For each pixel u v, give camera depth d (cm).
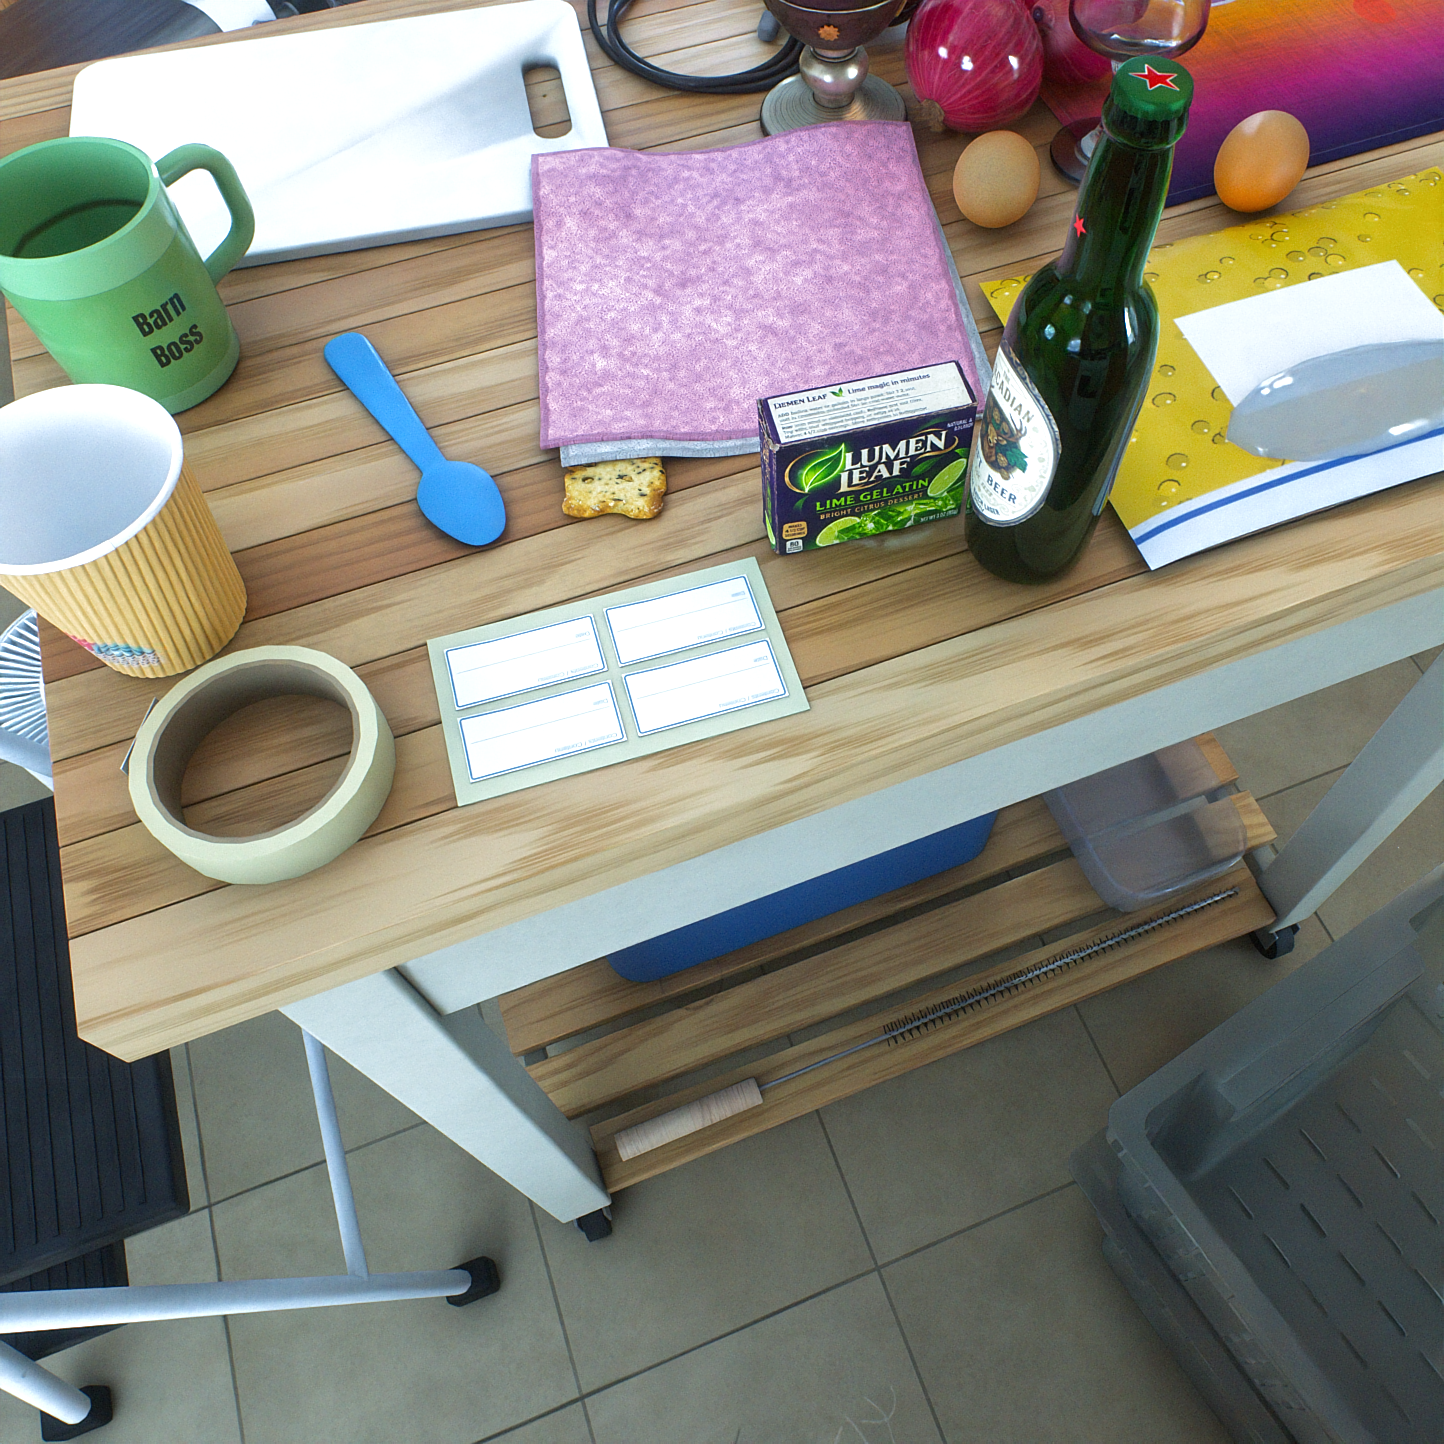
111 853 48.1
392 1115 130.5
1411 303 60.3
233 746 50.4
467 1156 128.4
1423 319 59.7
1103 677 52.5
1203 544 54.3
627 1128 118.2
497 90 70.4
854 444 49.8
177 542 46.9
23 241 55.9
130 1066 87.6
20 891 94.1
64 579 44.5
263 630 53.2
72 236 57.7
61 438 48.9
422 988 62.0
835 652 52.6
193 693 48.9
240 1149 128.8
